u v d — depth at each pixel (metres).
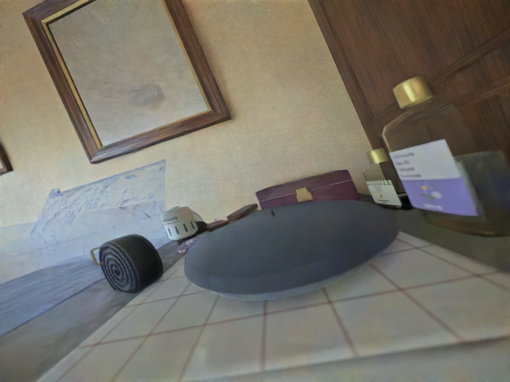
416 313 0.092
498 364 0.069
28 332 0.181
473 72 0.220
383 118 0.406
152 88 0.599
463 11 0.206
